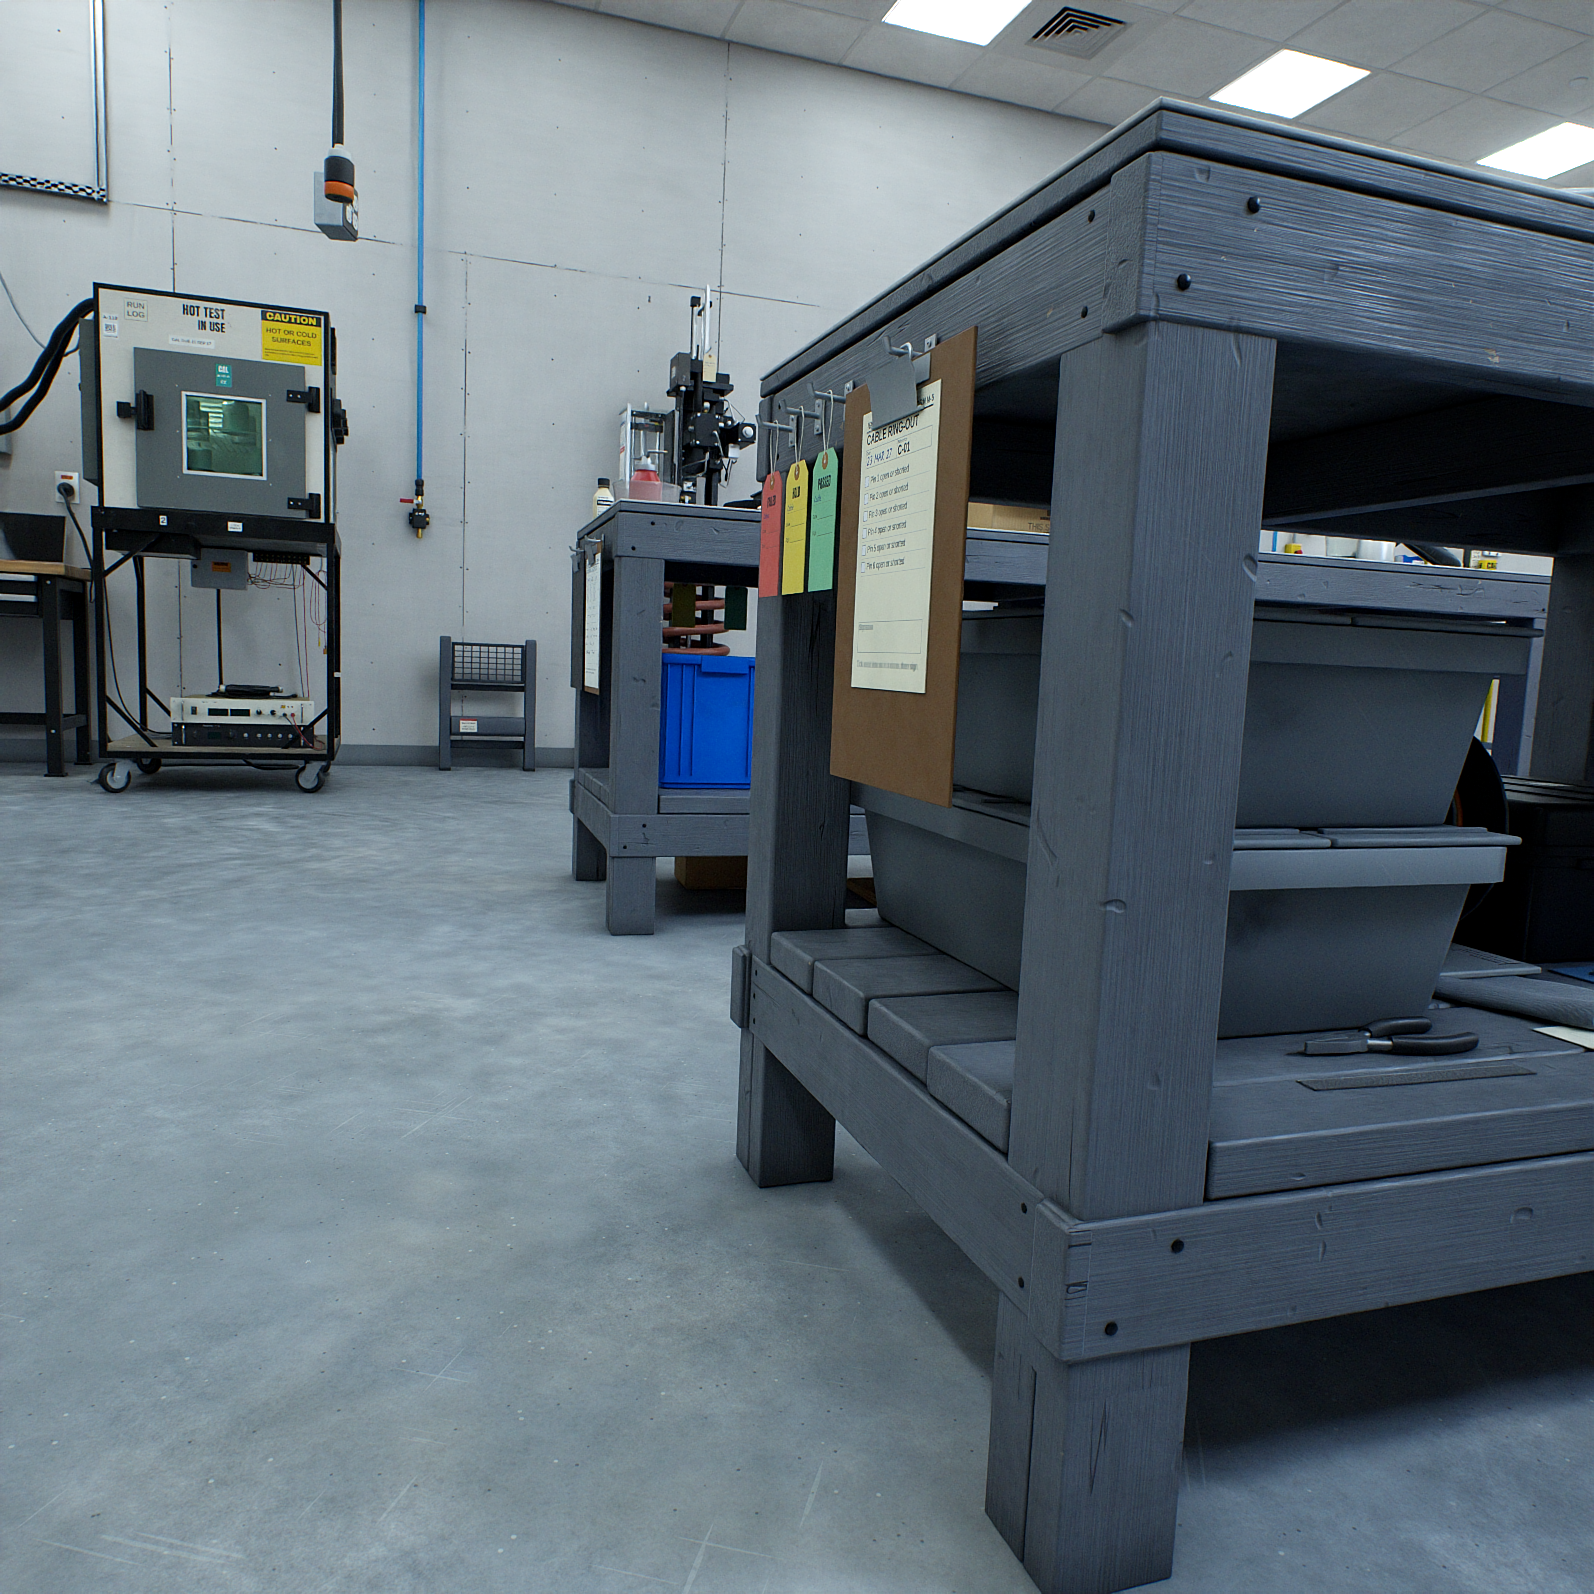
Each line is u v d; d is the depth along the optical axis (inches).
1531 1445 36.05
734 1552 30.35
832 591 49.05
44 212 195.75
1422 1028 38.74
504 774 217.44
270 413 167.98
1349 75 233.37
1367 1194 30.42
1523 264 28.48
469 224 217.13
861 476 37.66
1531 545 63.95
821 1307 42.07
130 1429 34.06
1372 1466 34.76
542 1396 36.37
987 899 42.66
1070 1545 28.87
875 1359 39.06
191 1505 31.18
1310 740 36.51
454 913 101.96
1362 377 43.09
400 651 222.29
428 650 223.90
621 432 223.63
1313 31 215.78
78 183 196.80
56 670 183.73
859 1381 37.82
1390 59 224.27
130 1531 30.19
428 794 183.25
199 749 170.77
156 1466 32.59
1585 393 30.08
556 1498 32.01
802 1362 38.72
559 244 222.64
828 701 49.59
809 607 48.81
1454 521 62.01
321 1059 64.91
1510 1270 32.50
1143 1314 28.51
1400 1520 32.56
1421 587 115.64
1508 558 308.39
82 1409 34.84
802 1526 31.37
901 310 37.37
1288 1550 31.25
